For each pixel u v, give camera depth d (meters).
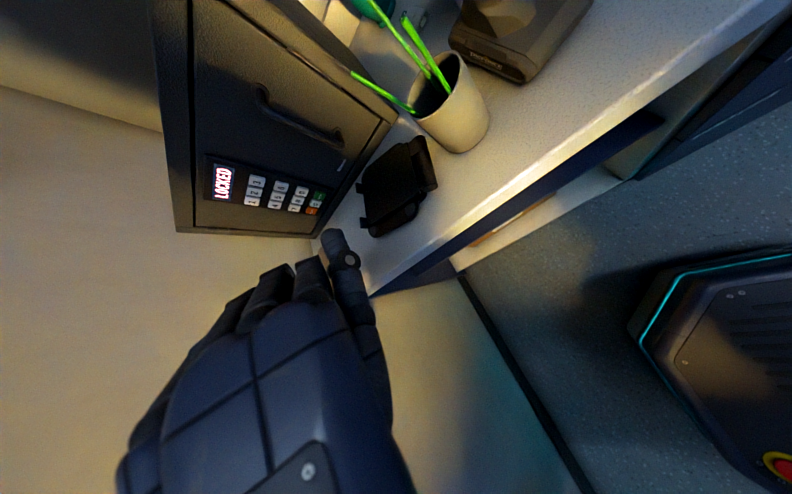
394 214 0.242
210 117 0.185
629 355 0.576
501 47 0.140
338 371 0.061
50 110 0.312
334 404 0.056
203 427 0.050
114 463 0.183
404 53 0.261
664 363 0.401
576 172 0.378
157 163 0.368
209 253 0.334
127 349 0.225
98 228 0.268
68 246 0.242
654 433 0.535
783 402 0.316
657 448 0.530
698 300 0.378
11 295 0.200
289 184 0.279
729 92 0.237
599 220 0.641
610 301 0.611
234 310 0.089
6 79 0.290
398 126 0.260
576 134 0.128
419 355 0.496
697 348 0.374
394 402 0.385
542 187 0.416
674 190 0.539
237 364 0.058
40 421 0.174
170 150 0.195
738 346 0.345
